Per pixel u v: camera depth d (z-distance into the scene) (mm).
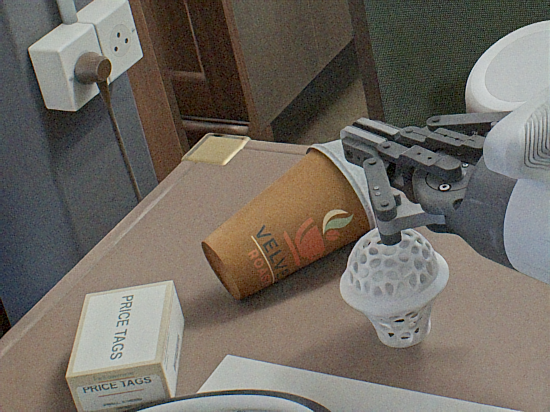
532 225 670
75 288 919
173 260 934
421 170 747
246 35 1909
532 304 828
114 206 1391
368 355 806
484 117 790
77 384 776
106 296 844
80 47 1266
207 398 770
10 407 808
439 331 817
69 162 1320
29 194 1332
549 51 1106
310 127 2378
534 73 1091
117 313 825
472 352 794
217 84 1922
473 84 1112
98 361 783
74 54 1259
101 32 1295
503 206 684
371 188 735
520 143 644
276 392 757
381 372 789
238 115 1934
